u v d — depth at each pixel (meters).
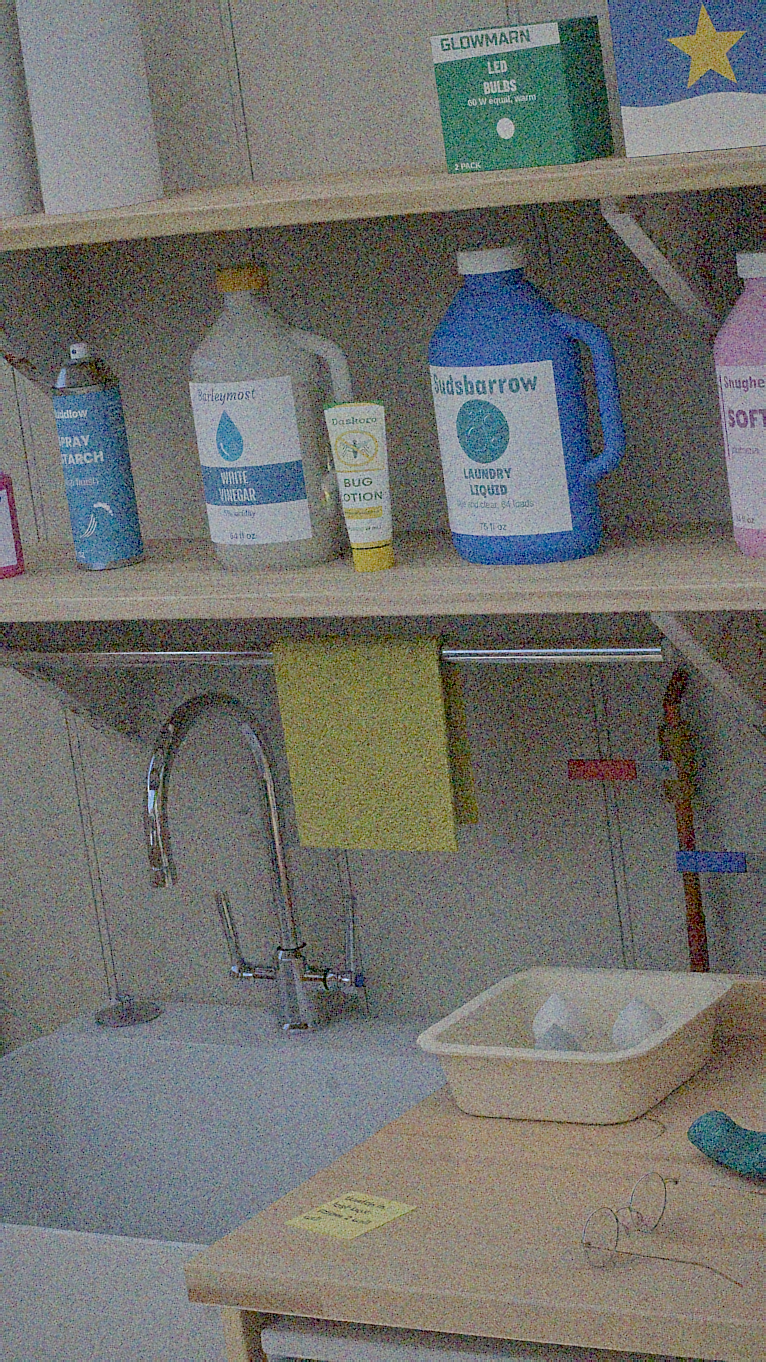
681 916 3.141
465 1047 2.843
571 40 2.810
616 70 2.784
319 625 3.266
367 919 3.323
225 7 3.148
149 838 3.106
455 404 2.930
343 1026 3.306
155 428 3.307
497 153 2.858
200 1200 3.349
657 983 2.965
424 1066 3.180
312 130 3.133
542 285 3.051
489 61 2.839
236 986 3.340
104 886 3.482
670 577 2.789
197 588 3.031
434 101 3.060
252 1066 3.284
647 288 2.999
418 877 3.280
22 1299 2.891
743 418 2.795
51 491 3.391
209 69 3.174
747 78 2.733
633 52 2.773
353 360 3.173
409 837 3.003
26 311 3.255
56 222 2.976
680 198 2.829
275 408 3.025
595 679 3.125
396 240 3.117
